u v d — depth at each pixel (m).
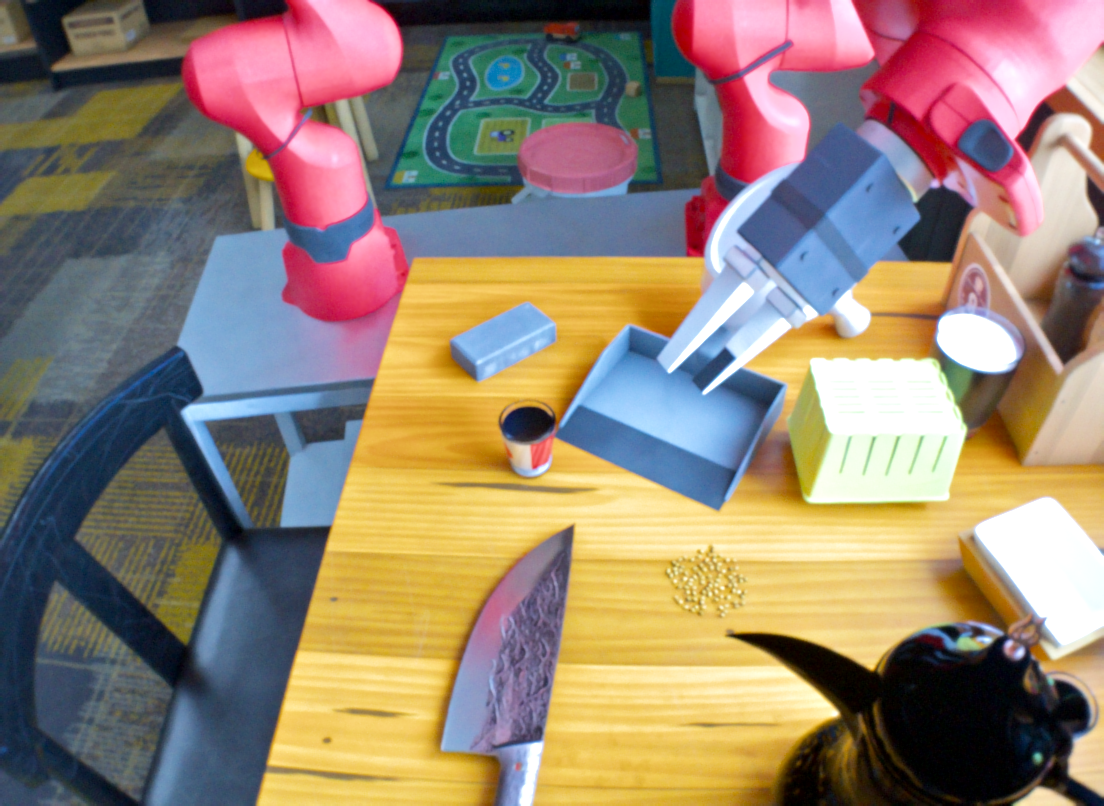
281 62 0.848
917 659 0.358
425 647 0.607
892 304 0.884
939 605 0.611
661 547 0.666
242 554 1.009
